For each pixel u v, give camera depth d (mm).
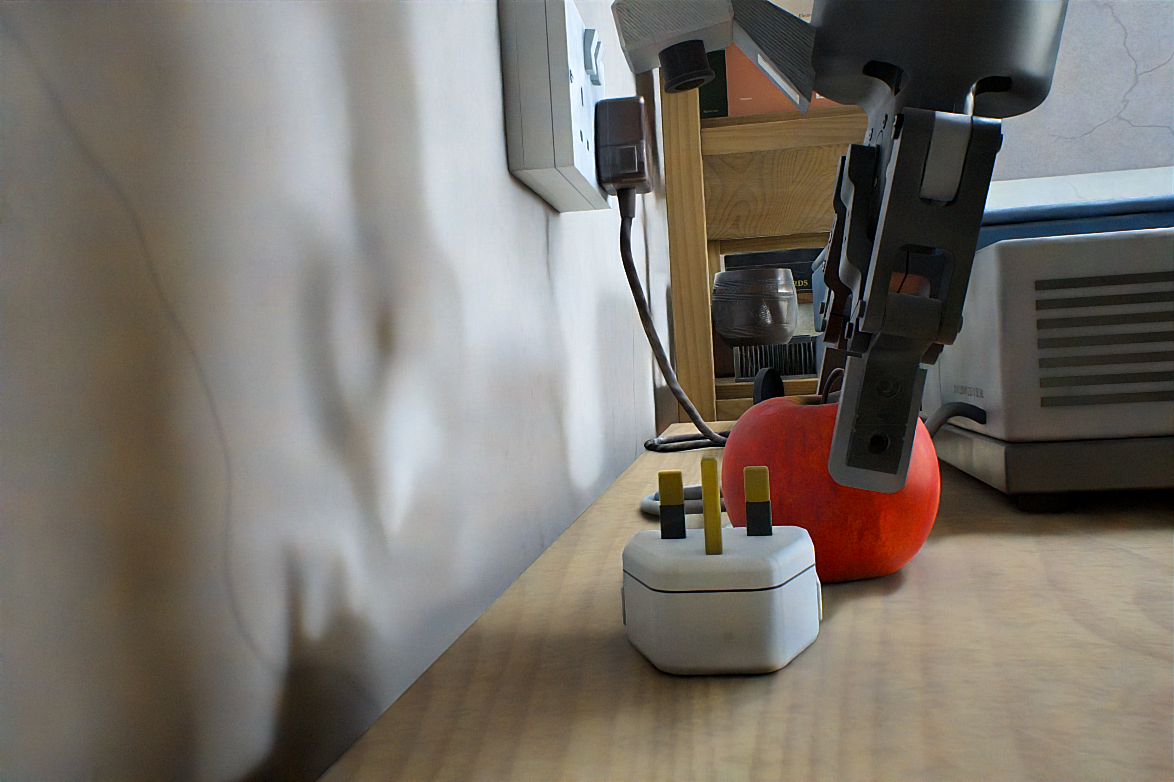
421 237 353
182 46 205
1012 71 301
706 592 242
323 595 256
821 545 320
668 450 836
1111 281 431
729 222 2119
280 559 234
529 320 528
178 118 202
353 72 298
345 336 280
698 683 239
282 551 235
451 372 380
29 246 157
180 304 198
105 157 178
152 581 184
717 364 1674
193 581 198
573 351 663
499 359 457
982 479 486
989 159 270
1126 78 2676
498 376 454
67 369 164
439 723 223
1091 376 433
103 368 174
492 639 289
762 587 240
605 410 801
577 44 528
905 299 281
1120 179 2872
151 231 190
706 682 240
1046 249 435
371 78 313
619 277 949
